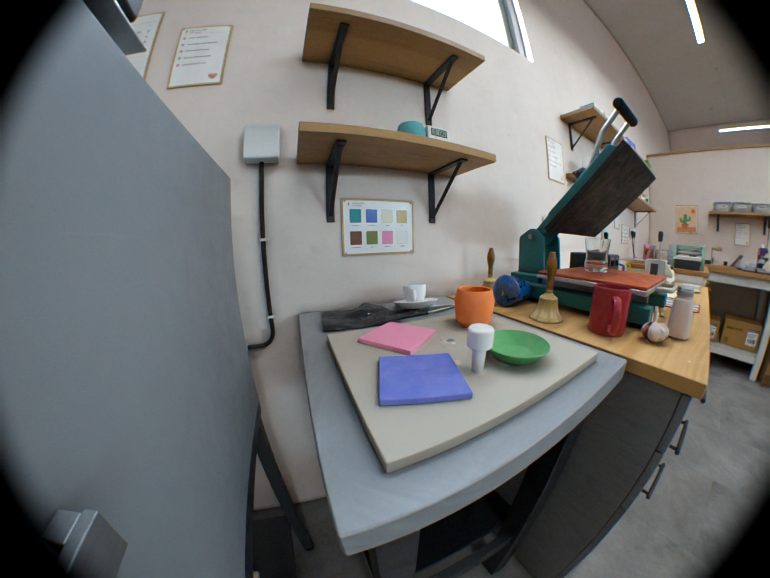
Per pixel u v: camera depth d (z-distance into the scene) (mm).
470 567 334
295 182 571
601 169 399
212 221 283
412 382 259
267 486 655
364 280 688
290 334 627
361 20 380
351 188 631
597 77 1146
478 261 845
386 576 194
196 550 89
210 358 238
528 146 880
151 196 132
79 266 65
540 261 715
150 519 67
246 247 549
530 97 855
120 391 84
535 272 738
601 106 1177
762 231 748
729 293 1119
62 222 53
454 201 767
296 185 573
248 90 471
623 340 344
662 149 2288
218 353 268
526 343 334
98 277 79
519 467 172
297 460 687
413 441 180
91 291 73
